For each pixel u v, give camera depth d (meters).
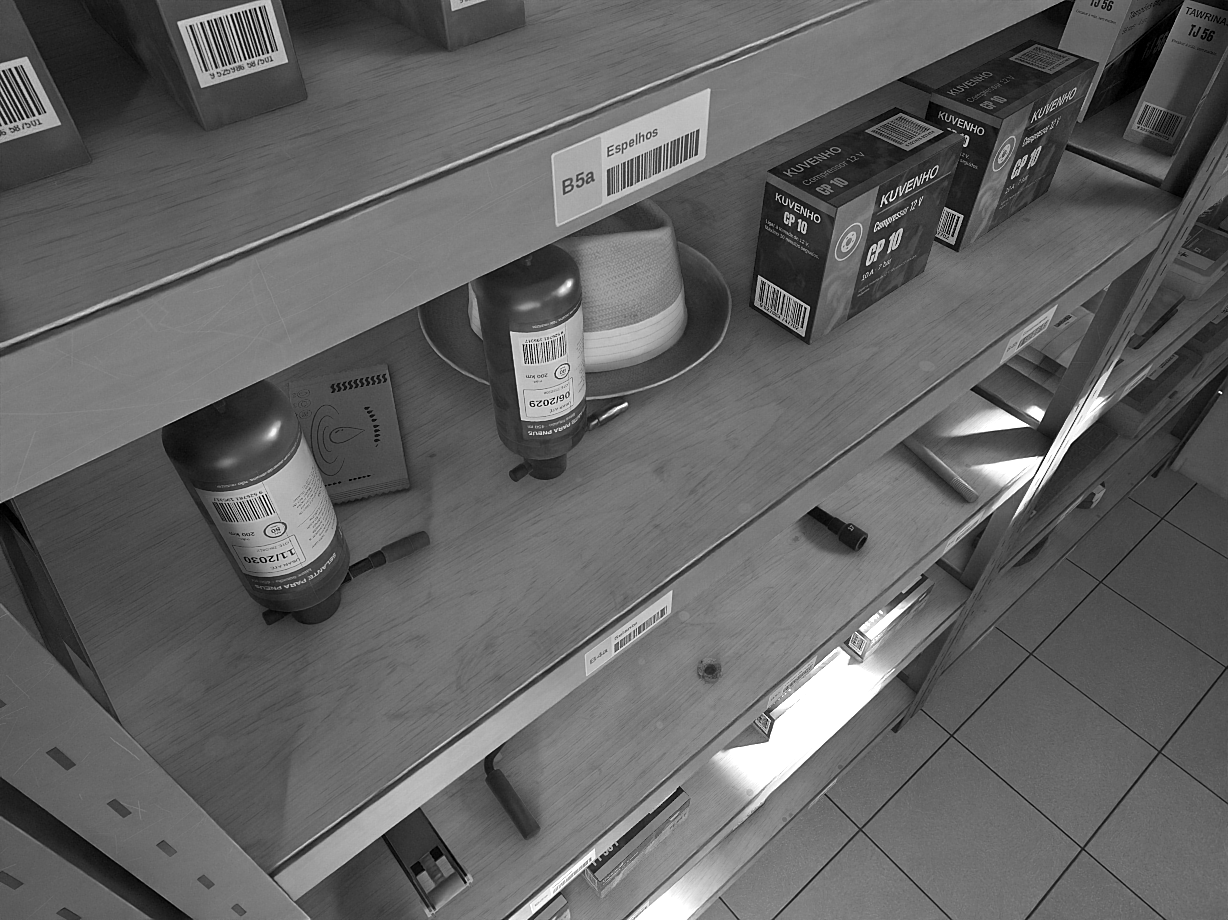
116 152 0.300
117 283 0.249
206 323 0.262
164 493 0.668
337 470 0.675
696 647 1.000
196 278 0.252
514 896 0.823
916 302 0.815
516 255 0.329
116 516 0.653
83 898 0.378
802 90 0.385
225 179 0.287
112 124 0.314
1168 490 2.285
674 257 0.732
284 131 0.309
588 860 0.870
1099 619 2.026
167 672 0.565
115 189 0.284
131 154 0.299
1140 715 1.865
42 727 0.307
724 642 1.004
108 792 0.349
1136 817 1.722
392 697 0.551
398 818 0.539
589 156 0.324
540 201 0.322
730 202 0.935
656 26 0.367
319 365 0.765
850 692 1.370
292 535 0.497
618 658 0.991
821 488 0.693
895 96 1.096
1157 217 0.906
